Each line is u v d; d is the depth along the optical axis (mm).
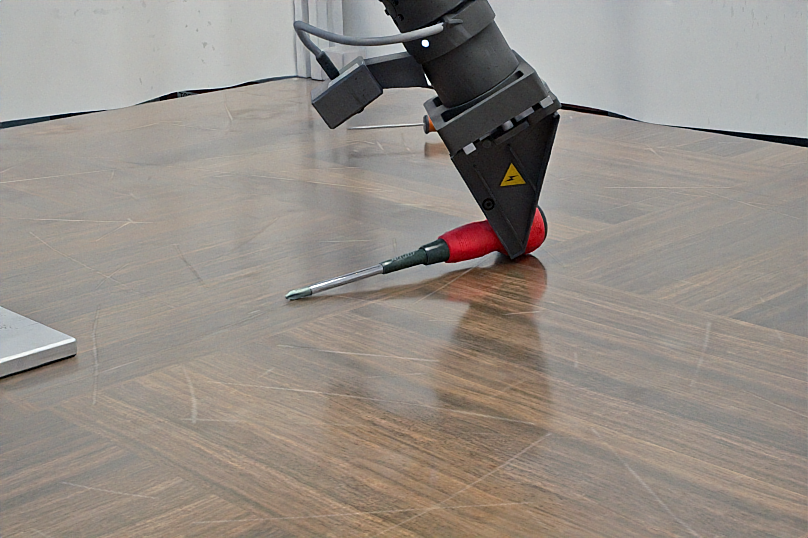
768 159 1229
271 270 959
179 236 1045
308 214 1094
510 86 898
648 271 937
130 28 1528
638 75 1389
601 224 1047
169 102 1553
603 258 967
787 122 1312
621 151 1273
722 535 592
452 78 920
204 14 1601
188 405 739
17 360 785
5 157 1312
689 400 729
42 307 897
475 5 910
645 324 839
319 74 1661
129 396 753
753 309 860
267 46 1676
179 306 892
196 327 854
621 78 1419
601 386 750
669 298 883
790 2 1281
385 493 637
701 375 761
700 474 647
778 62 1301
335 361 794
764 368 768
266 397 747
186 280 943
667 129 1357
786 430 691
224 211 1109
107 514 624
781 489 631
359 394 748
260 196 1151
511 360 789
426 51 915
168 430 709
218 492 642
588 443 682
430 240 1018
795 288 896
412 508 622
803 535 590
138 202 1142
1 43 1454
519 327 840
